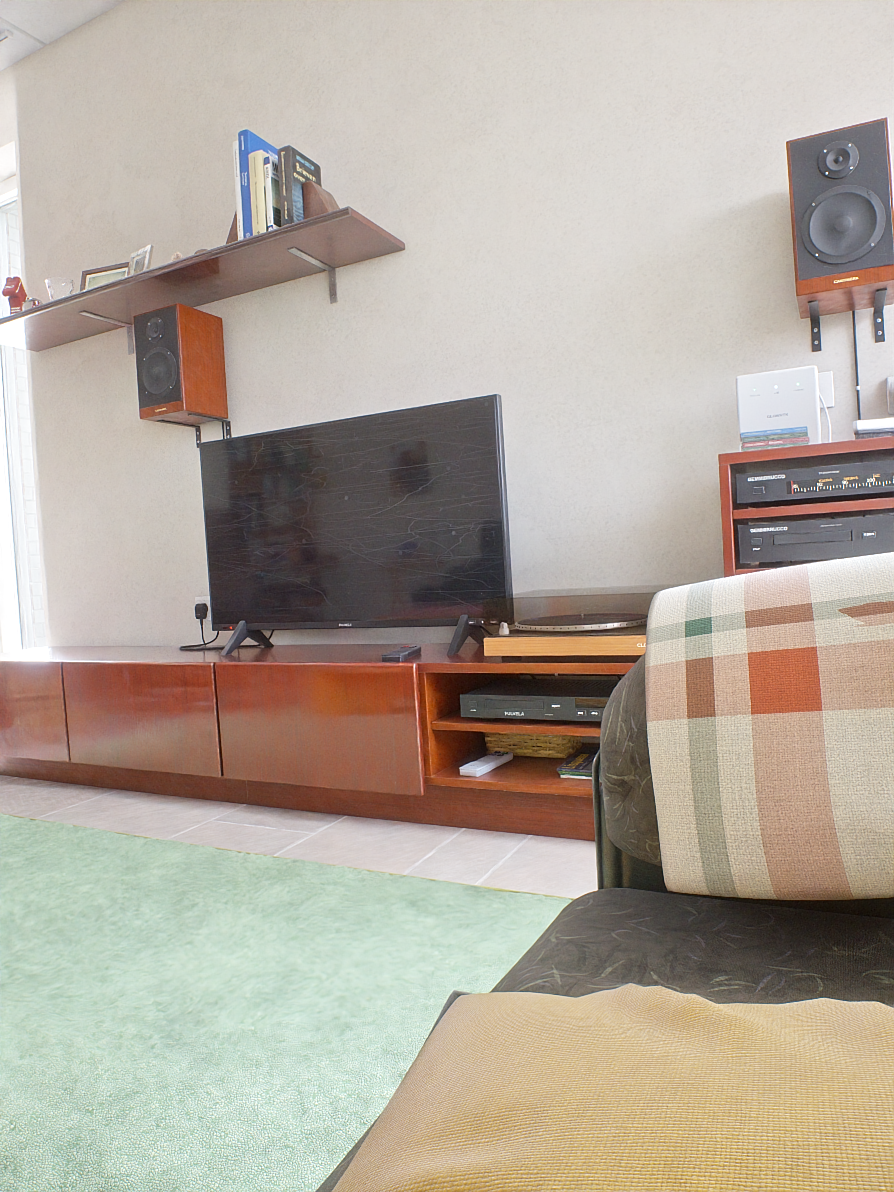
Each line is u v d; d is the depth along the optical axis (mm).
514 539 2130
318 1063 967
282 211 2084
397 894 1473
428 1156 177
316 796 2038
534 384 2077
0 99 2961
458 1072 213
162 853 1757
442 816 1876
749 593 461
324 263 2276
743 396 1750
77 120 2776
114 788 2378
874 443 1398
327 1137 837
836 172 1532
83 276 2612
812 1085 163
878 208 1504
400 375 2253
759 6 1772
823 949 425
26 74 2887
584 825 1720
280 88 2377
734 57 1805
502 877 1550
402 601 2077
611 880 566
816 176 1551
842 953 419
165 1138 844
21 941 1348
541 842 1729
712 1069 178
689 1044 195
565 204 2009
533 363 2075
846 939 435
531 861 1623
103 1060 989
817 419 1686
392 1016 1063
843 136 1524
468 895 1455
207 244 2539
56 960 1266
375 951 1254
